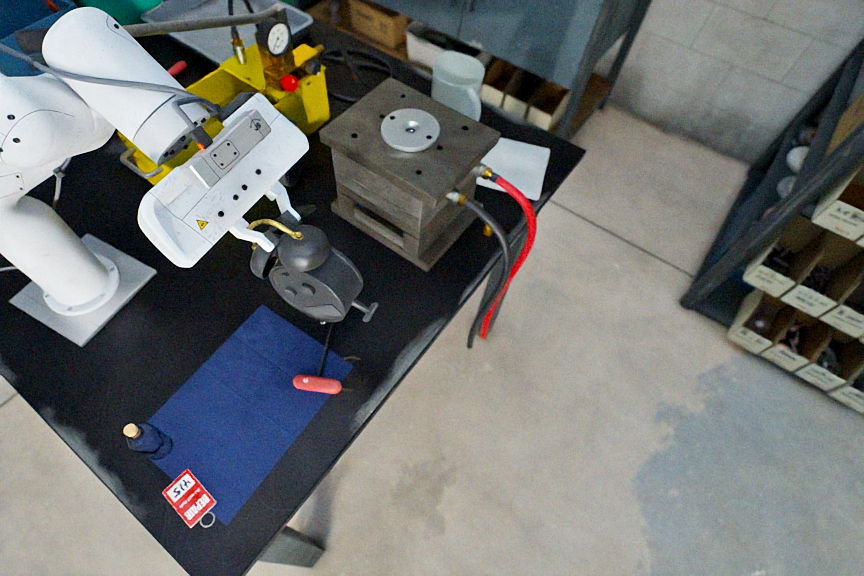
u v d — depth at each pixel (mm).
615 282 1968
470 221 961
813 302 1494
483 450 1600
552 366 1765
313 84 1012
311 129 1086
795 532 1497
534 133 1119
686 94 2303
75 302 821
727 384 1749
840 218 1285
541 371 1754
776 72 2025
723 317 1845
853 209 1251
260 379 786
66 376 779
